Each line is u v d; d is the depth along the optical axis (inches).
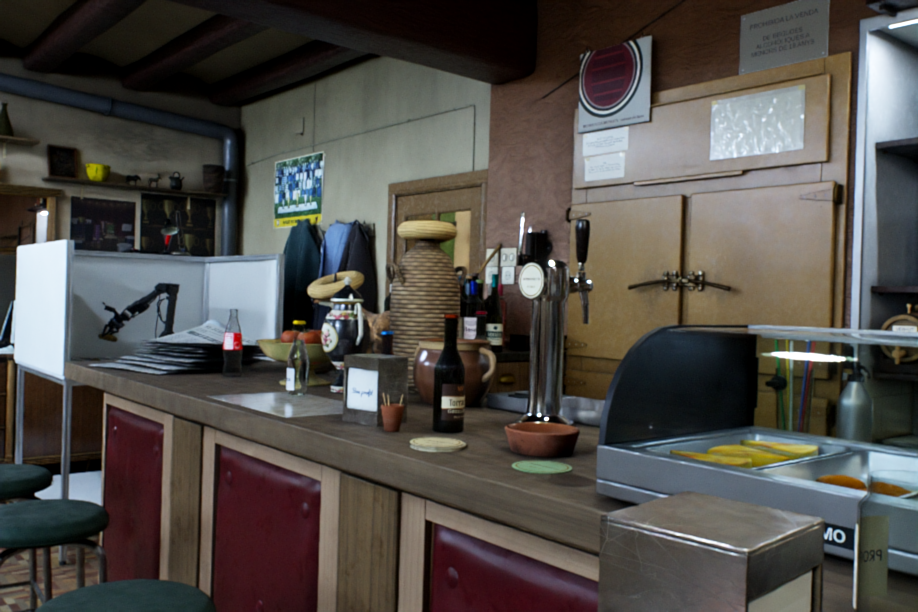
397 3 136.40
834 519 34.12
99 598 61.07
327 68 209.71
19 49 219.63
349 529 67.18
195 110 249.91
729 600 16.95
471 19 146.67
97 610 58.78
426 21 140.20
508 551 54.06
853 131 111.23
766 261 118.34
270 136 243.71
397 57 149.57
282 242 236.65
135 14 195.97
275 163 240.82
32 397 204.67
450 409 64.34
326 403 79.66
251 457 82.56
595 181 143.29
